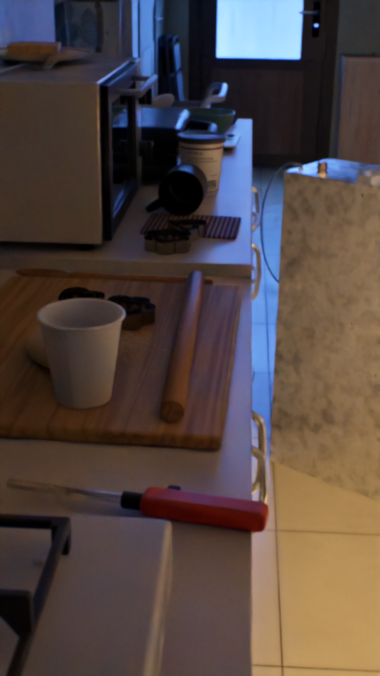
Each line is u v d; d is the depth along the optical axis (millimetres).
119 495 775
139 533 625
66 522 594
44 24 2573
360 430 2366
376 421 2327
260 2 6102
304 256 2316
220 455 870
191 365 1003
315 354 2383
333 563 2140
